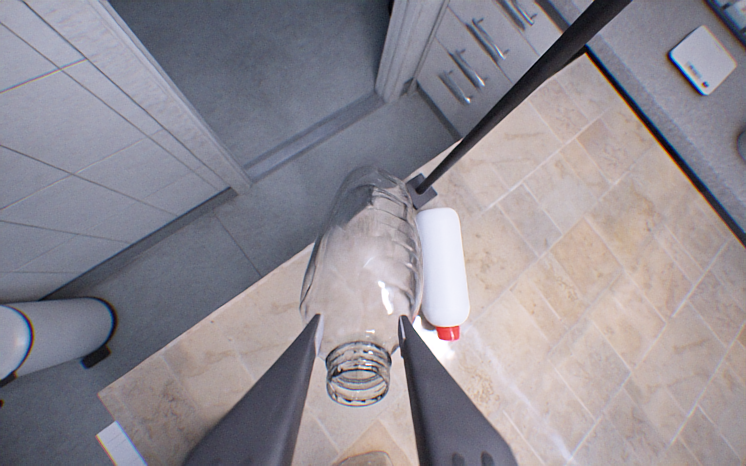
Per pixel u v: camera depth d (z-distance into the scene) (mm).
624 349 583
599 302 594
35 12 425
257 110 1457
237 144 1401
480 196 588
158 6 1463
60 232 821
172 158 867
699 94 789
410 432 468
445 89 1384
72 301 1033
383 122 1593
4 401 1036
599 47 774
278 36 1569
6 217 671
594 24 180
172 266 1235
